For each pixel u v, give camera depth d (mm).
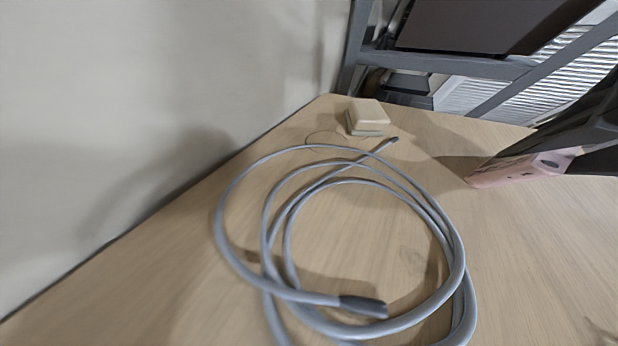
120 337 80
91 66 77
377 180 162
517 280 101
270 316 83
